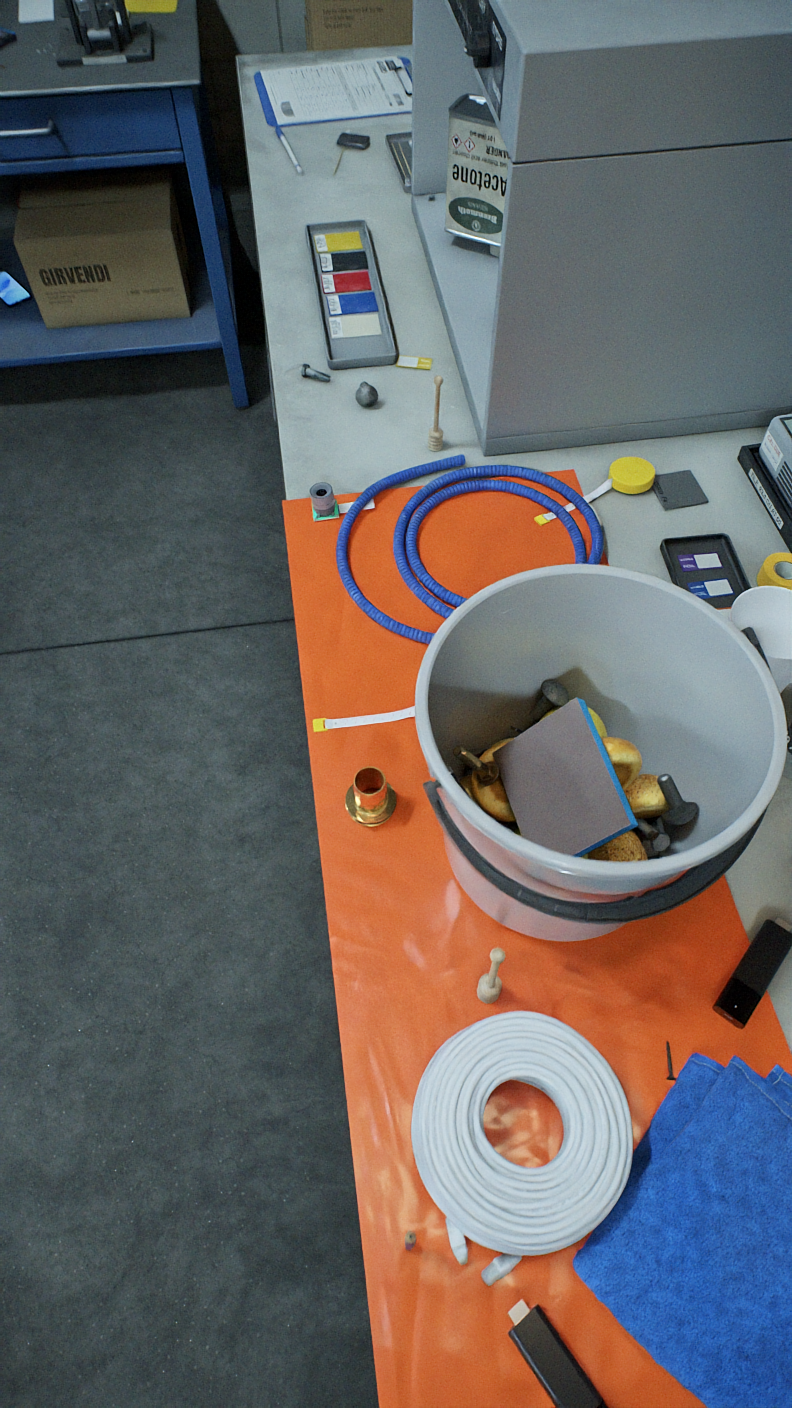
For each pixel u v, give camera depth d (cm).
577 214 91.8
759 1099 72.1
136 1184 150.8
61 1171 151.9
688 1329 63.6
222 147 264.1
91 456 248.6
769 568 103.3
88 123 193.0
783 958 79.6
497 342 103.0
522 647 80.4
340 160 159.3
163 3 207.1
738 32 80.4
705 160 89.2
